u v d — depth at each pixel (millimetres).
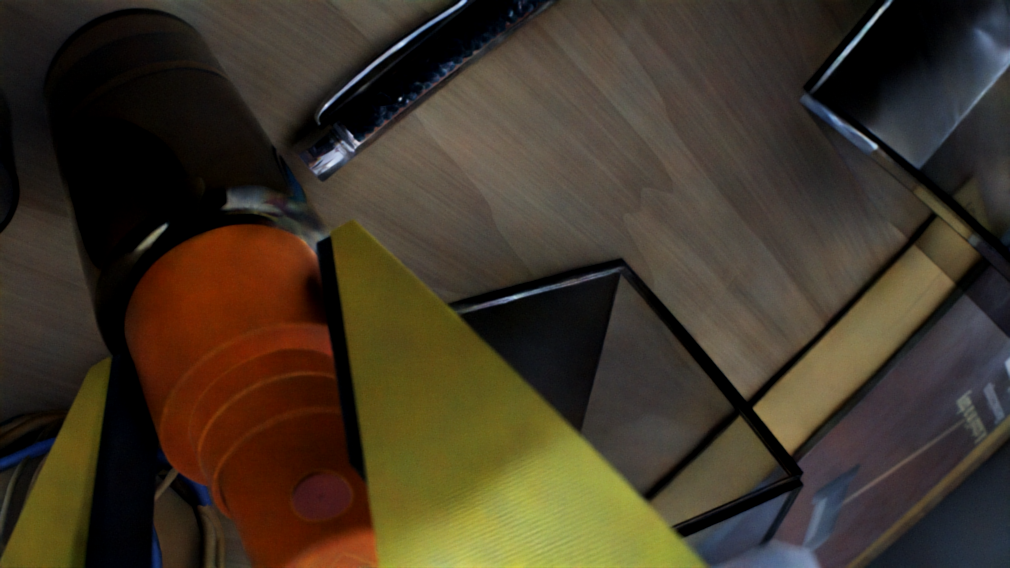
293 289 88
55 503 82
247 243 92
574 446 54
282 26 142
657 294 234
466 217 190
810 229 238
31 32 127
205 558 173
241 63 145
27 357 175
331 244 88
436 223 188
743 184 213
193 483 179
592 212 202
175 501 172
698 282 237
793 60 185
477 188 185
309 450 80
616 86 176
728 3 167
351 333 75
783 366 291
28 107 136
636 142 190
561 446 54
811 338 285
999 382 370
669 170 200
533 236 201
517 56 162
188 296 88
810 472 342
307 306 87
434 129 170
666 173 200
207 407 86
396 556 56
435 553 54
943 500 516
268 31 142
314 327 86
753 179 213
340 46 149
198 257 91
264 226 95
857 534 439
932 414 358
